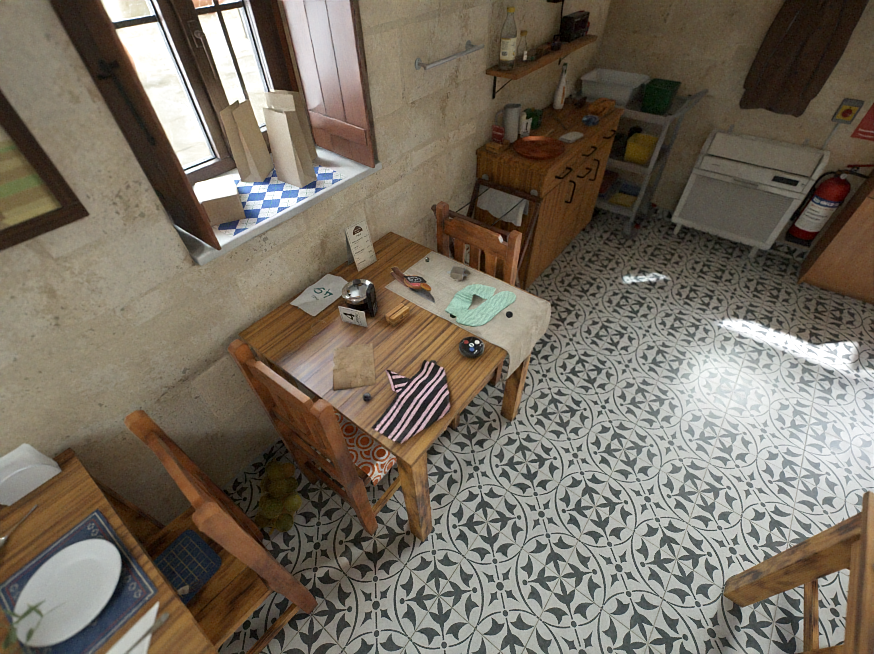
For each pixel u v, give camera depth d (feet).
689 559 5.216
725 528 5.460
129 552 3.122
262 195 4.785
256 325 4.806
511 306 4.925
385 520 5.631
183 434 4.813
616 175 10.315
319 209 4.966
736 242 9.912
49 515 3.341
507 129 7.114
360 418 3.904
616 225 10.544
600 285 8.931
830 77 7.458
